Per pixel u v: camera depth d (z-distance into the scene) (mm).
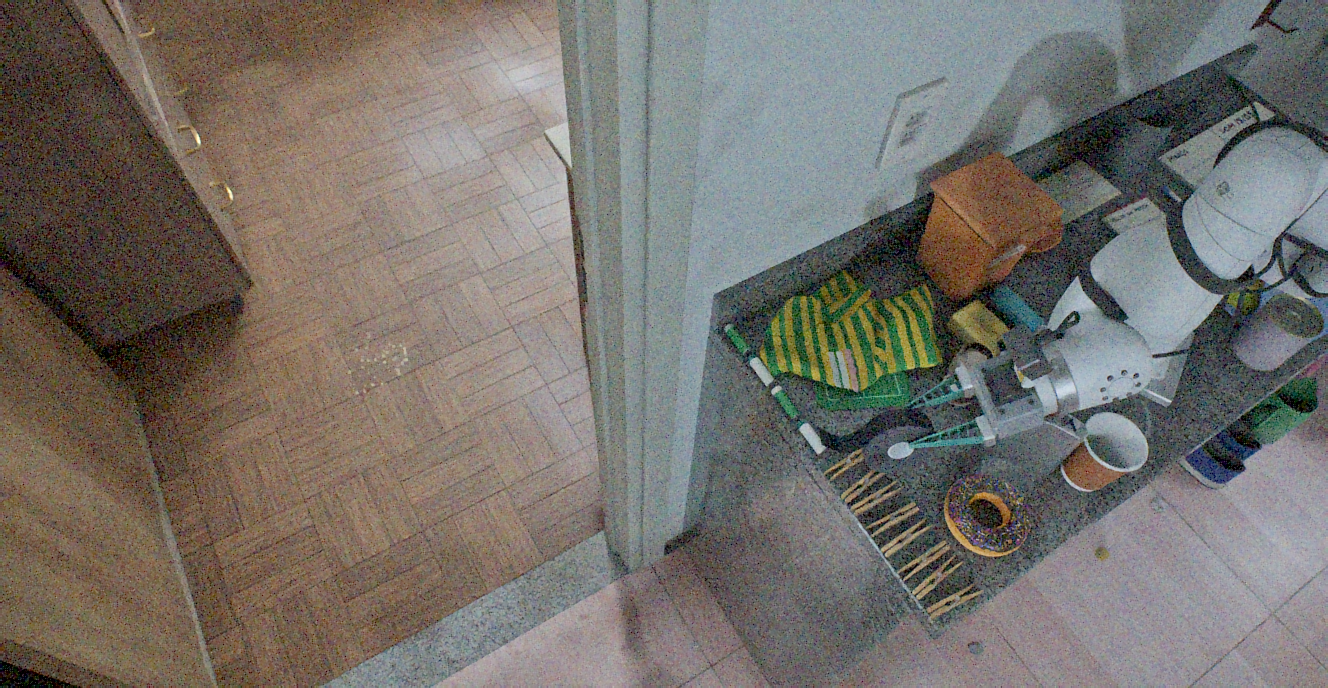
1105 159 1375
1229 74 1497
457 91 2698
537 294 2260
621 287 961
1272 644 1847
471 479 1947
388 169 2485
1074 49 1126
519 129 2616
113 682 1276
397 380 2083
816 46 818
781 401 1068
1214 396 1130
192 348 2095
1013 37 1013
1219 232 716
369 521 1874
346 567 1812
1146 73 1329
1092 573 1914
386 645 1726
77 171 1633
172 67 2679
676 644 1767
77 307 1861
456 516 1894
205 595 1758
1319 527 2017
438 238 2348
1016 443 1016
